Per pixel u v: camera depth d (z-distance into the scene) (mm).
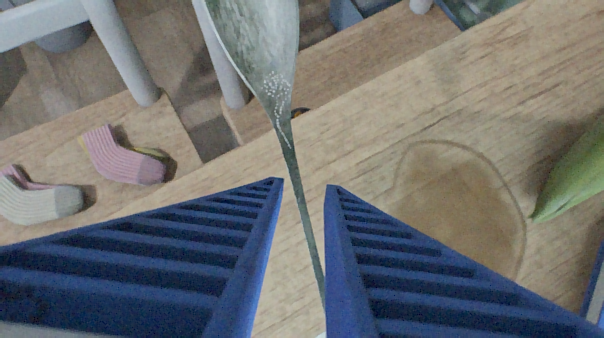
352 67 644
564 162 268
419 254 79
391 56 652
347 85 634
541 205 263
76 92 1120
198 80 1142
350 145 290
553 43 321
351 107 299
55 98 1113
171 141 598
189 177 279
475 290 62
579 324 54
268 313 255
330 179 282
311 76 637
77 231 63
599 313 243
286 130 123
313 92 629
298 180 119
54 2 450
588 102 306
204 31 492
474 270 70
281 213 274
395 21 672
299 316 255
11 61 1142
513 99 305
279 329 252
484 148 292
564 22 327
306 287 260
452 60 313
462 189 282
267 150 287
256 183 114
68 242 61
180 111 1113
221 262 63
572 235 275
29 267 55
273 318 254
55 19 464
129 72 550
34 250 55
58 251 56
